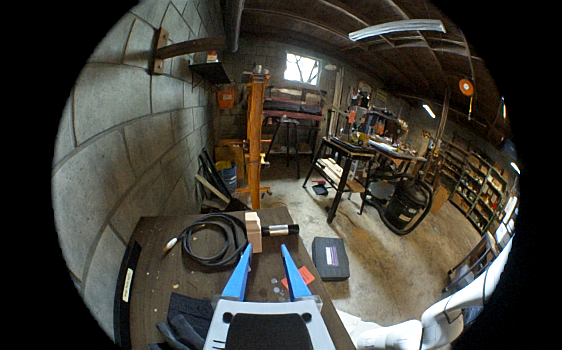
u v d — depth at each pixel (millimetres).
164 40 196
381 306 641
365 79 2512
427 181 3300
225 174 1531
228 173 1547
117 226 175
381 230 1397
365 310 644
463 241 955
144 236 247
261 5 699
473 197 1330
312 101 2596
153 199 400
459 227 1294
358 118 1163
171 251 247
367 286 827
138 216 287
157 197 433
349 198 1889
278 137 2855
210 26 598
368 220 1546
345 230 1391
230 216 386
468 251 720
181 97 600
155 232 273
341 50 1758
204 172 1284
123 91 146
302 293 89
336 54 2080
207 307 162
